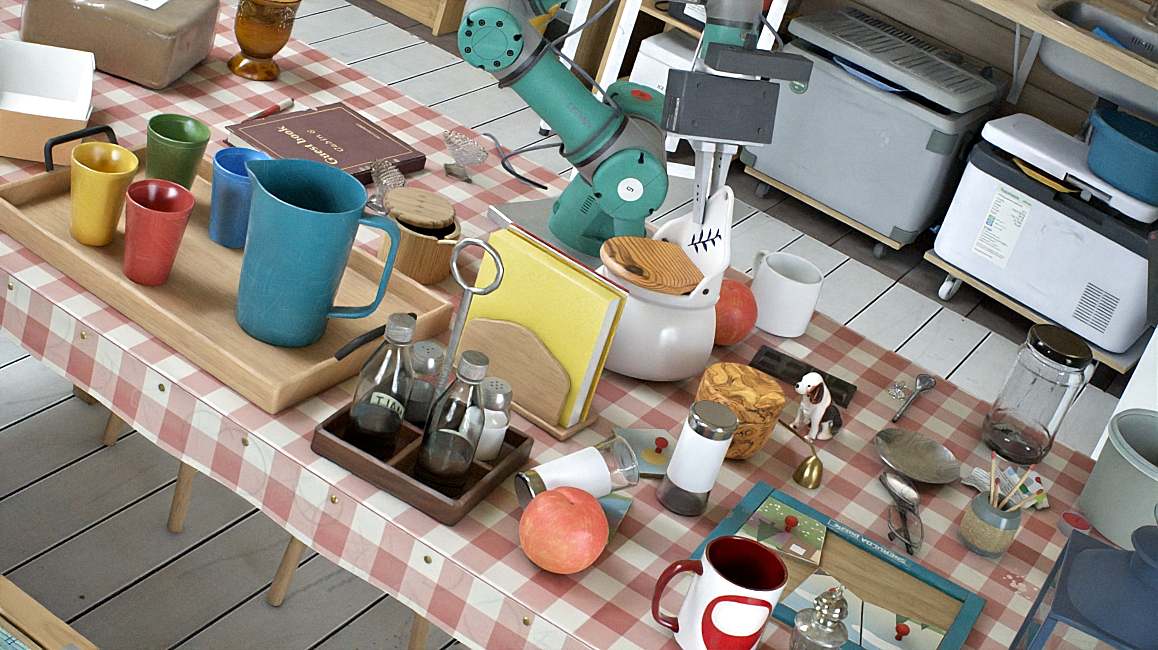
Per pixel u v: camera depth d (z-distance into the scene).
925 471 2.020
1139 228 4.274
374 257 2.007
